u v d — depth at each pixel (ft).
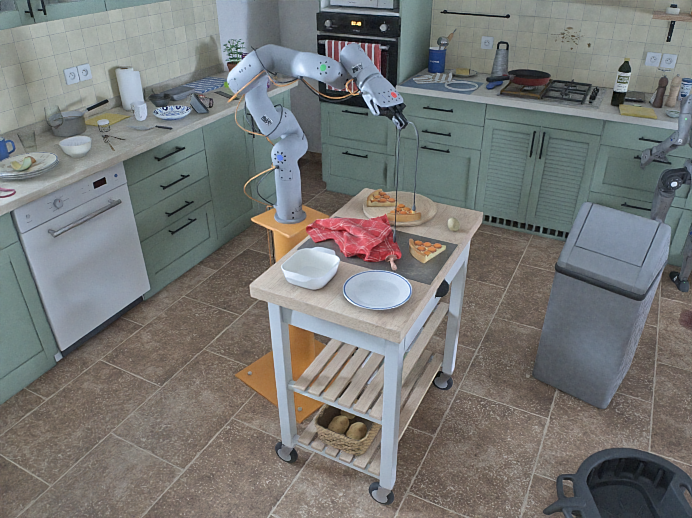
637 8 10.883
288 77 15.418
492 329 9.552
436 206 7.083
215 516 6.541
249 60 5.822
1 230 7.253
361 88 5.589
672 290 10.517
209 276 11.031
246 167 11.864
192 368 8.747
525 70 11.879
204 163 10.591
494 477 6.993
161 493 6.806
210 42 12.583
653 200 10.075
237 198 11.842
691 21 10.062
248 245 12.064
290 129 6.856
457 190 12.587
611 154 10.668
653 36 10.980
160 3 11.030
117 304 9.362
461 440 7.507
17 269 7.597
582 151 10.906
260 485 6.914
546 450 7.343
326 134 13.467
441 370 8.689
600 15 11.246
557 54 11.977
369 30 11.682
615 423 7.722
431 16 12.843
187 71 12.166
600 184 11.030
